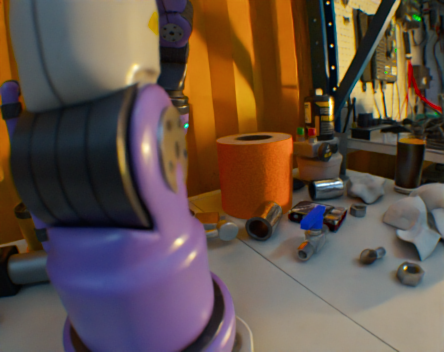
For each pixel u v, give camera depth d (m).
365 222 0.412
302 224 0.316
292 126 0.894
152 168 0.093
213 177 0.806
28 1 0.067
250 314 0.254
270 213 0.406
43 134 0.086
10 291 0.280
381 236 0.361
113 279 0.095
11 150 0.088
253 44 0.744
